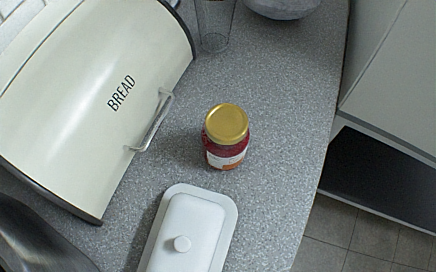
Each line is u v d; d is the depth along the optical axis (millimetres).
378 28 449
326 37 603
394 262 1168
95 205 370
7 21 349
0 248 196
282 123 490
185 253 330
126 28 391
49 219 394
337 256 1204
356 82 544
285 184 439
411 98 485
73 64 339
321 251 1219
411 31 361
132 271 368
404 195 1112
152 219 407
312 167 453
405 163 1190
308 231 1266
